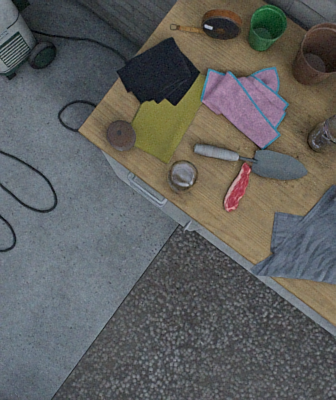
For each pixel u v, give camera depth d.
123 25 1.904
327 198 1.043
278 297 1.881
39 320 1.872
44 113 1.976
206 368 1.848
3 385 1.842
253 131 1.053
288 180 1.050
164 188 1.048
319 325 1.868
